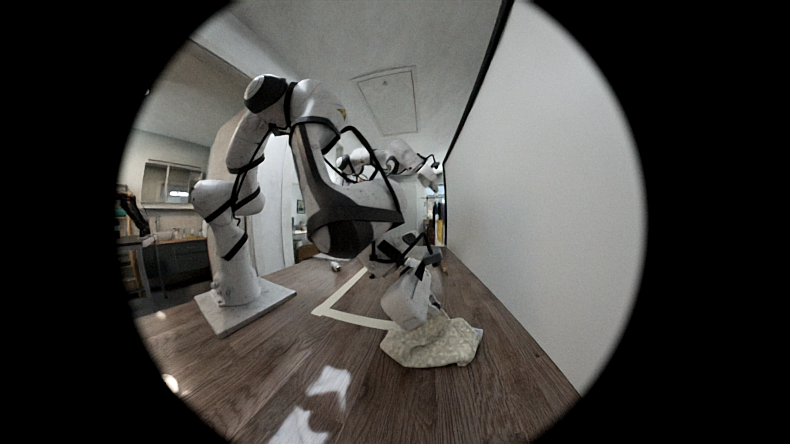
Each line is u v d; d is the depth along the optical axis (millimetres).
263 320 272
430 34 550
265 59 522
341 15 403
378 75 1021
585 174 92
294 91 212
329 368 181
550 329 131
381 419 94
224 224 273
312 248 3374
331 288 519
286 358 181
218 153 797
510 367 130
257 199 380
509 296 302
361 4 336
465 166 705
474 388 119
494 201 430
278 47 528
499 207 398
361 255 277
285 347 208
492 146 393
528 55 105
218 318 198
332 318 338
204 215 229
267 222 857
